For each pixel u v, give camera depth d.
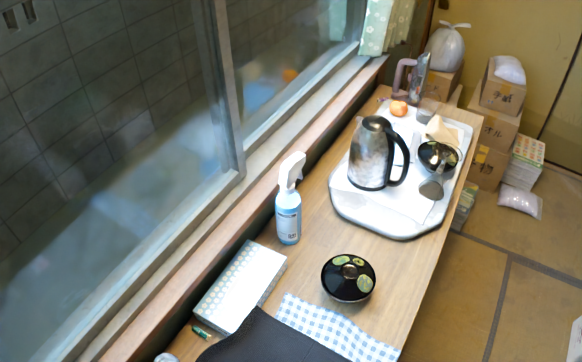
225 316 0.791
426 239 0.987
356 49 1.365
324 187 1.130
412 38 1.905
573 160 2.168
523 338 1.464
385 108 1.373
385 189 1.077
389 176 1.037
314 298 0.871
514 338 1.469
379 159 0.984
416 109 1.370
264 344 0.786
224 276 0.864
